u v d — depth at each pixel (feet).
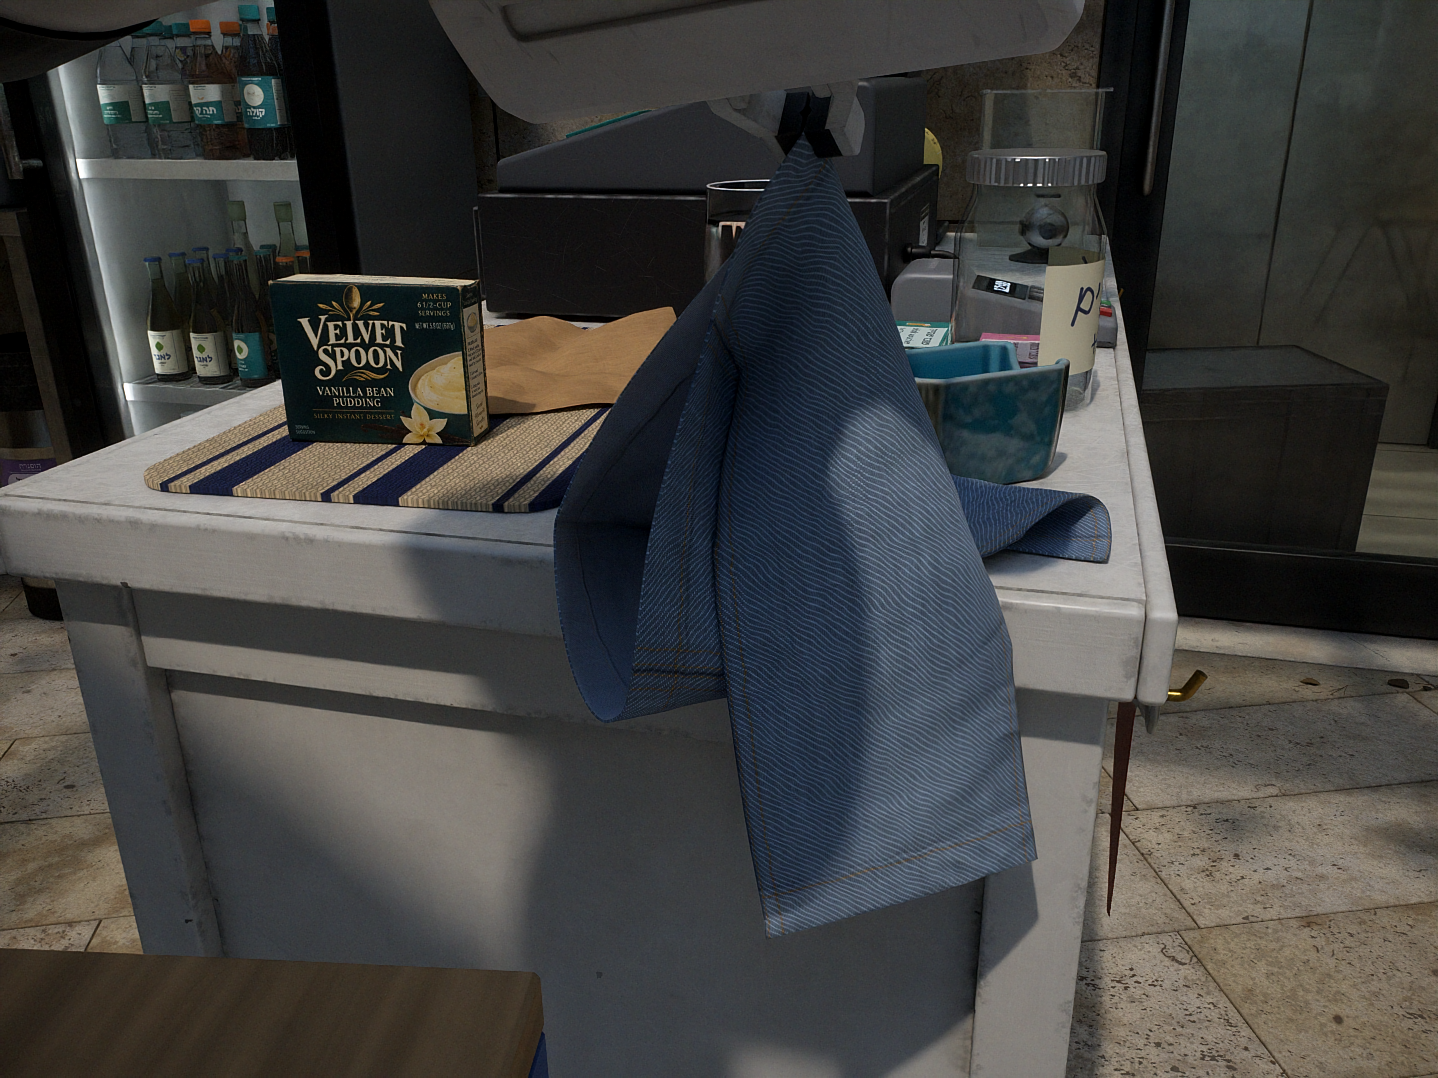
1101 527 1.713
